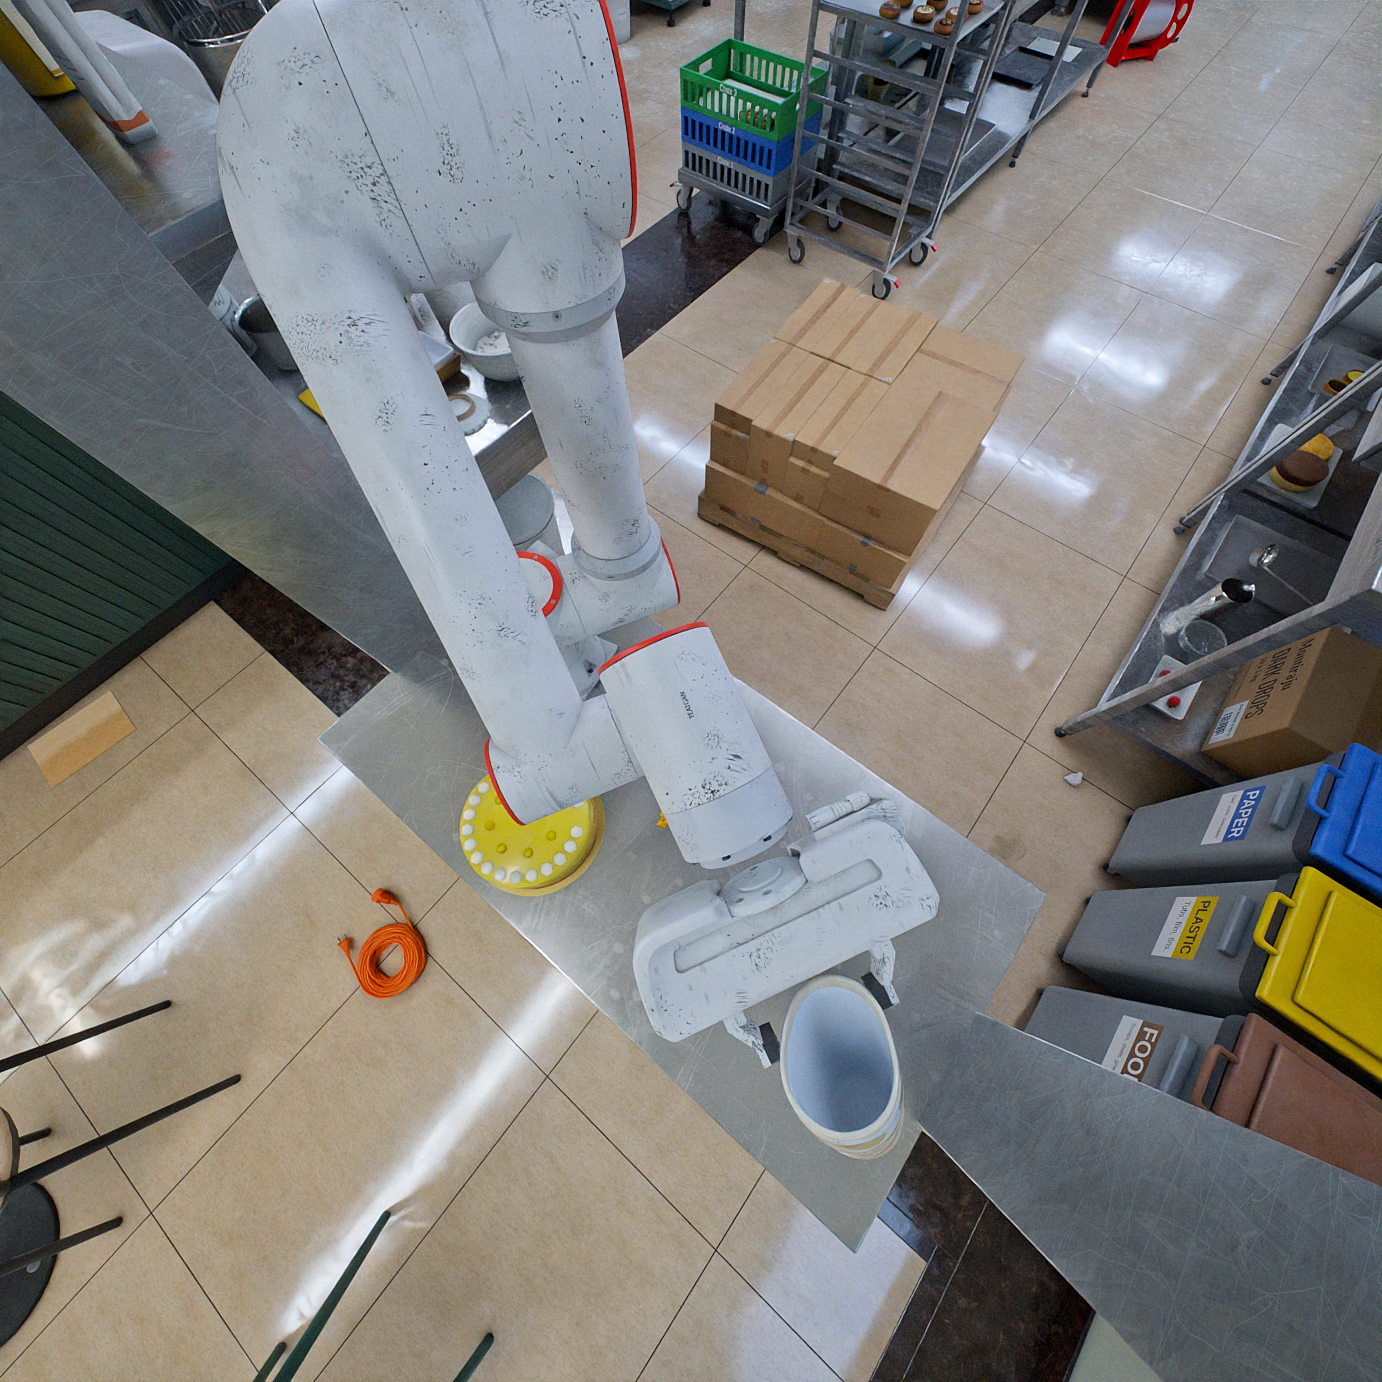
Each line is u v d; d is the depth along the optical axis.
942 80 1.871
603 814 0.739
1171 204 2.857
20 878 1.638
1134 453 2.211
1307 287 2.588
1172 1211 0.332
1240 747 1.411
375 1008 1.493
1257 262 2.665
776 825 0.292
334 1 0.239
